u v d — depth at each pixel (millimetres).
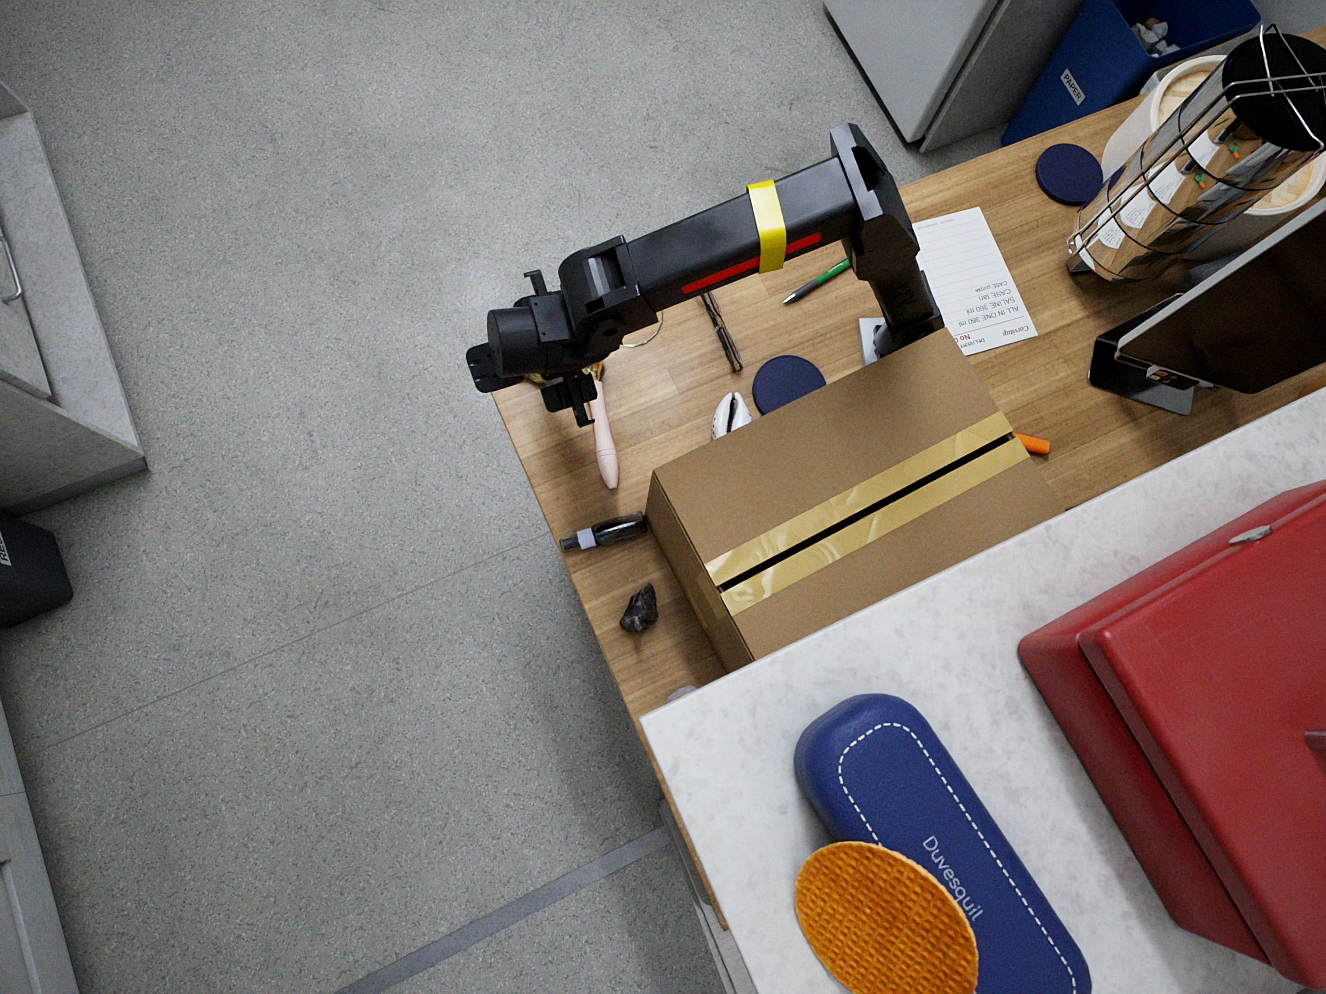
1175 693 323
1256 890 307
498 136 2068
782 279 1031
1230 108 752
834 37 2228
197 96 2032
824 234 613
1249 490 434
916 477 757
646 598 891
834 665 393
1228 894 327
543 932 1608
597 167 2066
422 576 1769
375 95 2071
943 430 772
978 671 398
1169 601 333
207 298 1897
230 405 1835
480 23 2152
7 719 1634
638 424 967
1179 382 959
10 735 1625
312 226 1964
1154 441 1012
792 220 597
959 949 311
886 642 398
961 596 407
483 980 1579
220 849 1603
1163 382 972
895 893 323
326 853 1616
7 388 1324
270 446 1818
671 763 376
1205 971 370
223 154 1996
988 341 1028
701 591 791
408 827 1639
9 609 1582
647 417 970
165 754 1640
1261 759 319
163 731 1650
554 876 1636
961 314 1035
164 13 2087
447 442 1851
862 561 733
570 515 932
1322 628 334
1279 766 318
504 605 1767
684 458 746
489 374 748
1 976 1392
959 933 309
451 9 2157
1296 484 437
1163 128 846
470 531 1803
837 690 390
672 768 375
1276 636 332
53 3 2069
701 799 373
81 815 1600
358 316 1913
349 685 1700
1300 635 333
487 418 1873
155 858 1591
